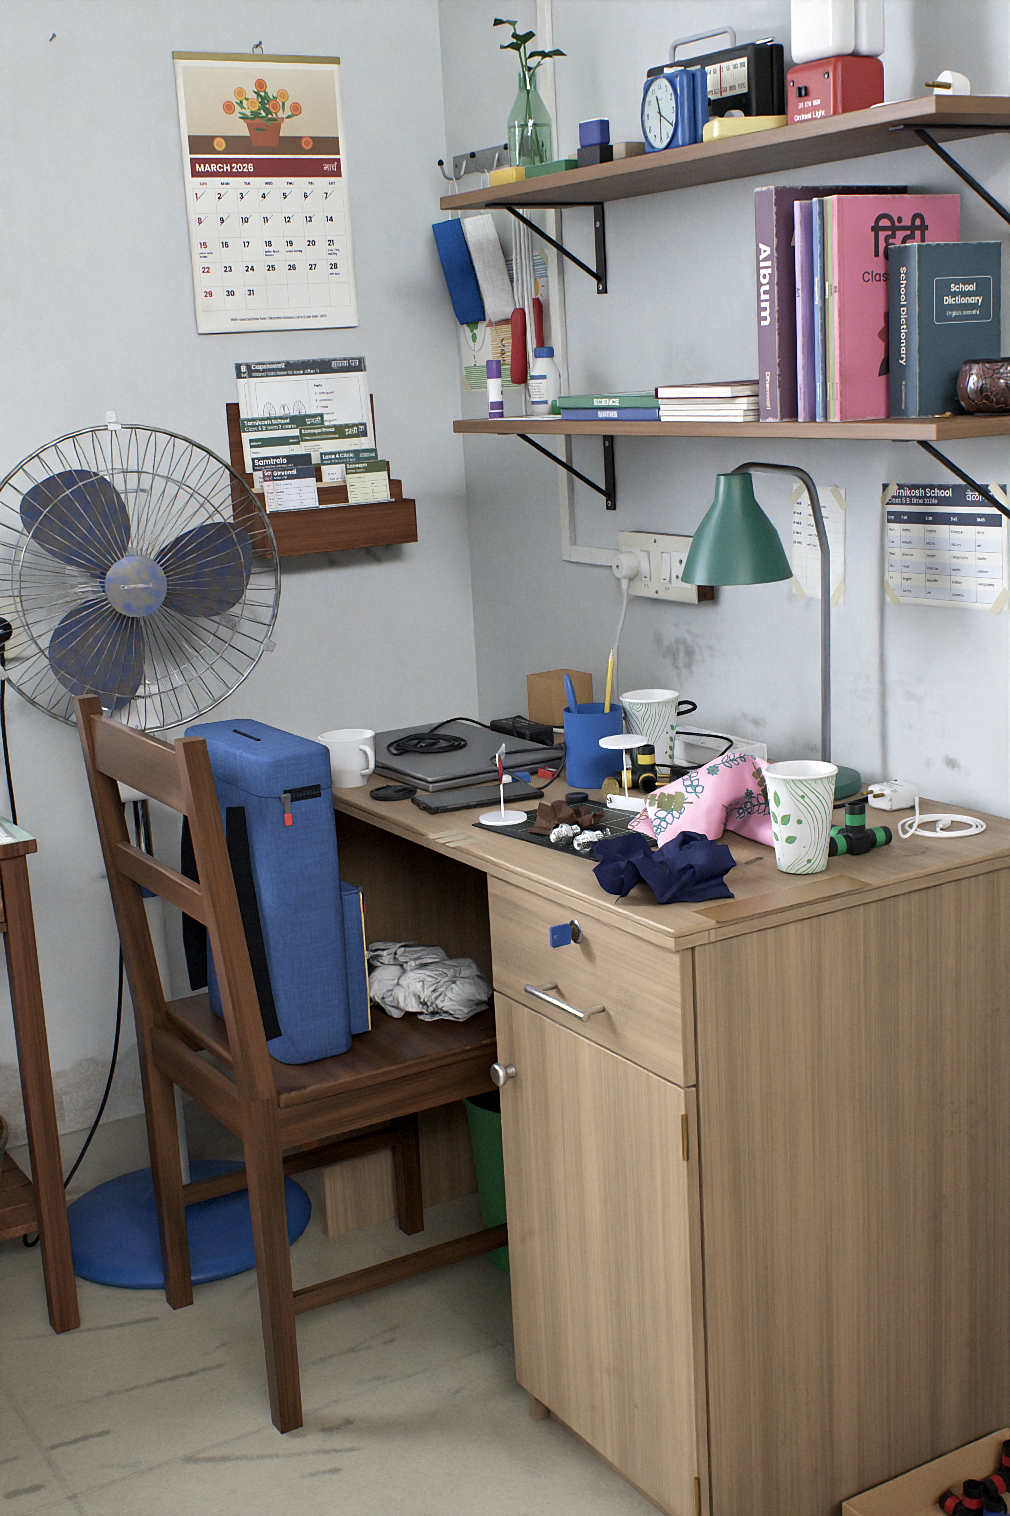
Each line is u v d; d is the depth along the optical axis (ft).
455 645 10.577
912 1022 6.609
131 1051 9.961
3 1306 8.780
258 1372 8.081
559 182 7.866
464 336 10.182
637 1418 6.744
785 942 6.238
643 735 7.967
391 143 9.871
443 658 10.550
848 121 6.295
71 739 9.506
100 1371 8.159
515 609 10.179
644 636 9.133
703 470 8.503
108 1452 7.541
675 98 7.199
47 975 9.647
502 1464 7.312
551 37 8.991
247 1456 7.461
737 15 7.795
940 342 6.567
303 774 7.400
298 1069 7.583
